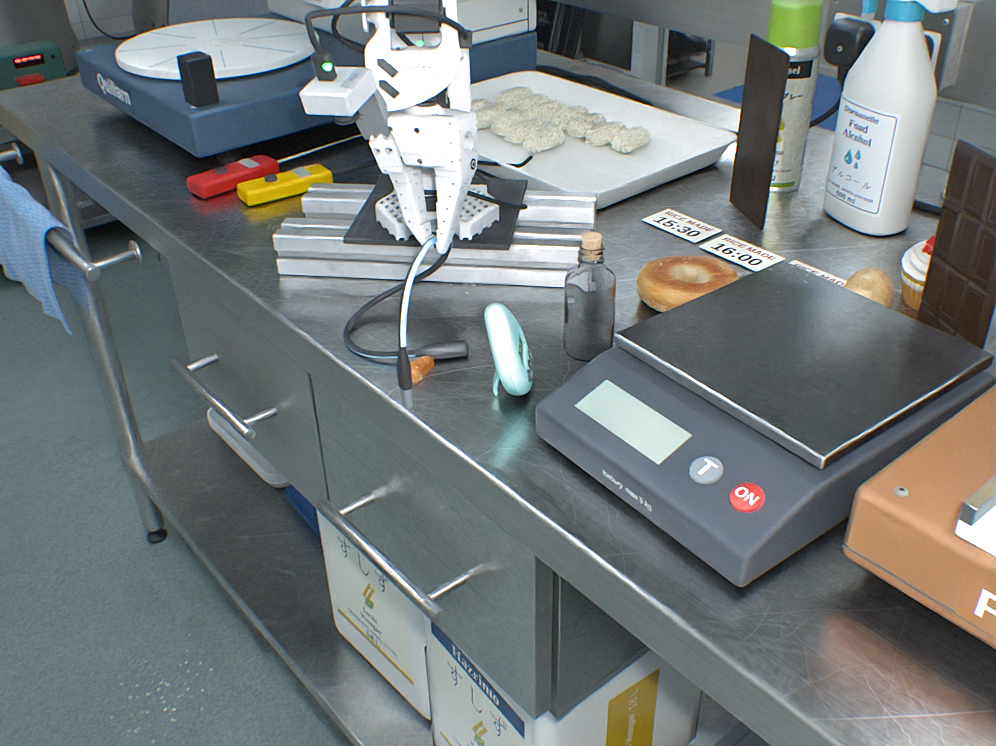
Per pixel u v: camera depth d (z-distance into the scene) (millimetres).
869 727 485
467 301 855
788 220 983
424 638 1164
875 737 481
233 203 1043
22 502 1940
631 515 619
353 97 613
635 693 988
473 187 912
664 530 597
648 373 665
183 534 1578
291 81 1163
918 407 610
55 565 1791
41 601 1716
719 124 1223
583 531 608
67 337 2472
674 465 602
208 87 1084
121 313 2570
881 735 481
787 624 542
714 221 984
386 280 890
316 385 850
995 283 670
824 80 4133
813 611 550
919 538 507
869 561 539
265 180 1044
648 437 622
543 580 682
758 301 715
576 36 2238
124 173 1120
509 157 1136
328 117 1181
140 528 1871
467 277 878
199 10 2108
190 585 1743
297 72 1194
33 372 2338
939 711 493
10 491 1969
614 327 814
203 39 1278
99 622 1673
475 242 847
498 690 972
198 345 1071
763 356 652
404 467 771
